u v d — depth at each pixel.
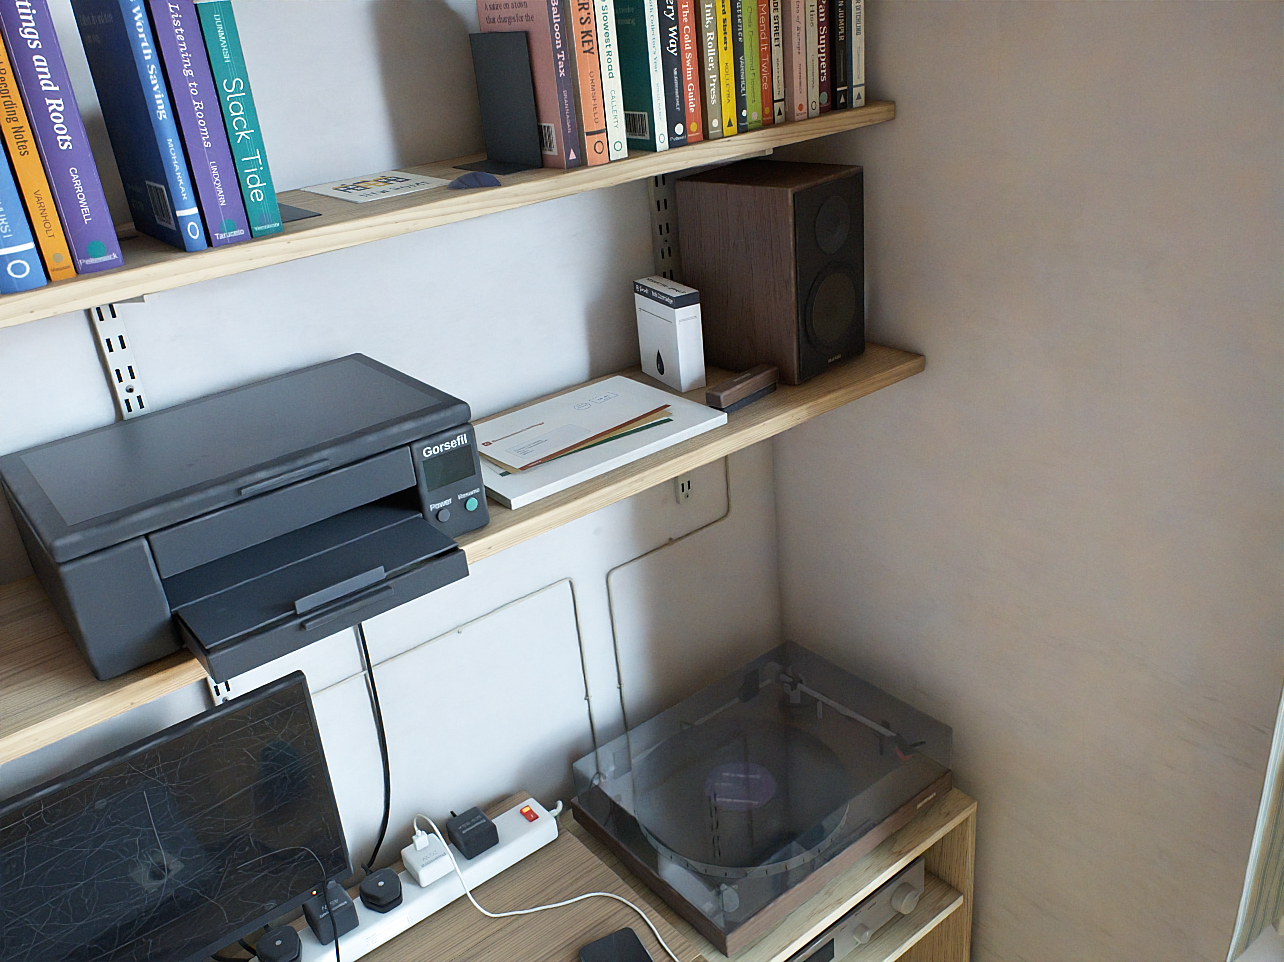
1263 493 1.120
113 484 0.924
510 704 1.541
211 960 1.356
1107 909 1.481
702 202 1.351
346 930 1.299
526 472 1.166
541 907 1.354
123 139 0.931
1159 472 1.206
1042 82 1.165
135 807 1.072
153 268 0.855
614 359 1.482
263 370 1.188
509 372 1.384
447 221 0.998
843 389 1.331
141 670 0.905
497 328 1.355
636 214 1.437
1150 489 1.221
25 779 1.153
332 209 1.004
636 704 1.700
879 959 1.539
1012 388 1.325
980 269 1.305
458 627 1.440
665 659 1.712
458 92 1.236
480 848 1.395
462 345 1.331
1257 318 1.068
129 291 0.849
